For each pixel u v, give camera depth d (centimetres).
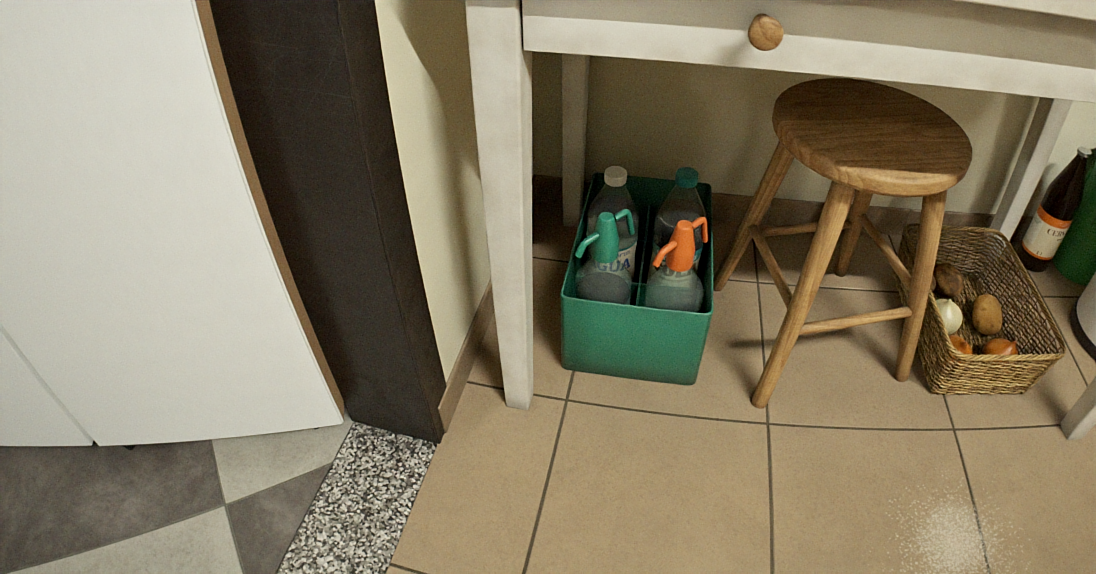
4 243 51.1
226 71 55.3
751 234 98.2
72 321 58.2
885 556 61.5
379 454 80.3
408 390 76.1
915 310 81.6
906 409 82.7
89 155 50.4
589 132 127.2
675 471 77.8
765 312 105.3
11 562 52.3
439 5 72.1
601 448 82.0
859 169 68.2
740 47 53.6
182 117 51.9
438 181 77.1
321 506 71.7
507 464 79.7
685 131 122.2
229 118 54.4
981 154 109.2
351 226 61.8
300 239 65.0
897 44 49.9
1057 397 78.3
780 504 71.3
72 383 62.5
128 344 62.1
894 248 118.6
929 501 67.5
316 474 76.3
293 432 82.6
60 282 55.5
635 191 116.1
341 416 78.3
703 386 91.4
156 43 48.0
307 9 49.7
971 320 96.8
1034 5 41.2
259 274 62.6
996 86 49.2
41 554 55.2
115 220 54.4
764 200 95.4
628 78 119.2
